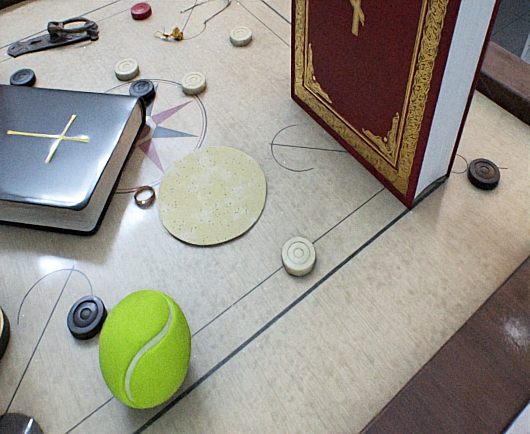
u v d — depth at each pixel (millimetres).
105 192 447
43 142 457
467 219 425
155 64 595
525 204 433
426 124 374
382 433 295
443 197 442
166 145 501
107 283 397
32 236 431
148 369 290
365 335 360
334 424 321
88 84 574
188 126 519
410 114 385
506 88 507
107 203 449
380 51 388
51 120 478
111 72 588
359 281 389
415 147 395
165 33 640
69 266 409
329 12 425
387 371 342
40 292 394
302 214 436
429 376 316
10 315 381
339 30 423
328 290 385
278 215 436
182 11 676
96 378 347
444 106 385
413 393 310
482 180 442
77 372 350
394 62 379
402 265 397
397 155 419
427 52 346
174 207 443
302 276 394
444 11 321
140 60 602
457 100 394
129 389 292
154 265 406
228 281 394
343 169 469
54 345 364
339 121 476
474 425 296
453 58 353
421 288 383
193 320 373
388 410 304
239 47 612
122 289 393
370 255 405
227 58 598
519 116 505
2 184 424
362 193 449
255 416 326
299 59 496
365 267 397
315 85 489
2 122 479
